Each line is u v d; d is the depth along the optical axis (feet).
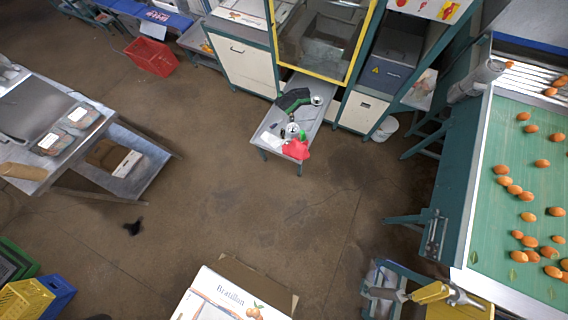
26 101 3.518
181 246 5.826
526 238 3.116
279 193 6.443
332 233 5.926
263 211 6.213
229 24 5.364
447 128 4.536
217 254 5.728
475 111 3.836
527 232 3.243
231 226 6.040
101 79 8.599
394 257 5.644
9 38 9.799
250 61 5.893
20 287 4.641
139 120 7.689
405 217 4.741
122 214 6.225
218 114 7.764
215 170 6.798
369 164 6.825
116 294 5.354
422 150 5.882
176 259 5.686
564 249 3.136
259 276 4.943
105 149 6.276
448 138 4.349
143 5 8.402
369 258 5.641
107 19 8.766
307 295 5.296
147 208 6.293
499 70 3.462
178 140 7.302
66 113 4.090
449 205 3.443
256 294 3.852
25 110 3.550
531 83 4.419
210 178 6.681
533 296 2.943
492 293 2.923
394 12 5.288
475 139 3.512
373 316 4.656
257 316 3.551
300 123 5.394
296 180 6.618
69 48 9.446
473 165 3.343
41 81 3.589
